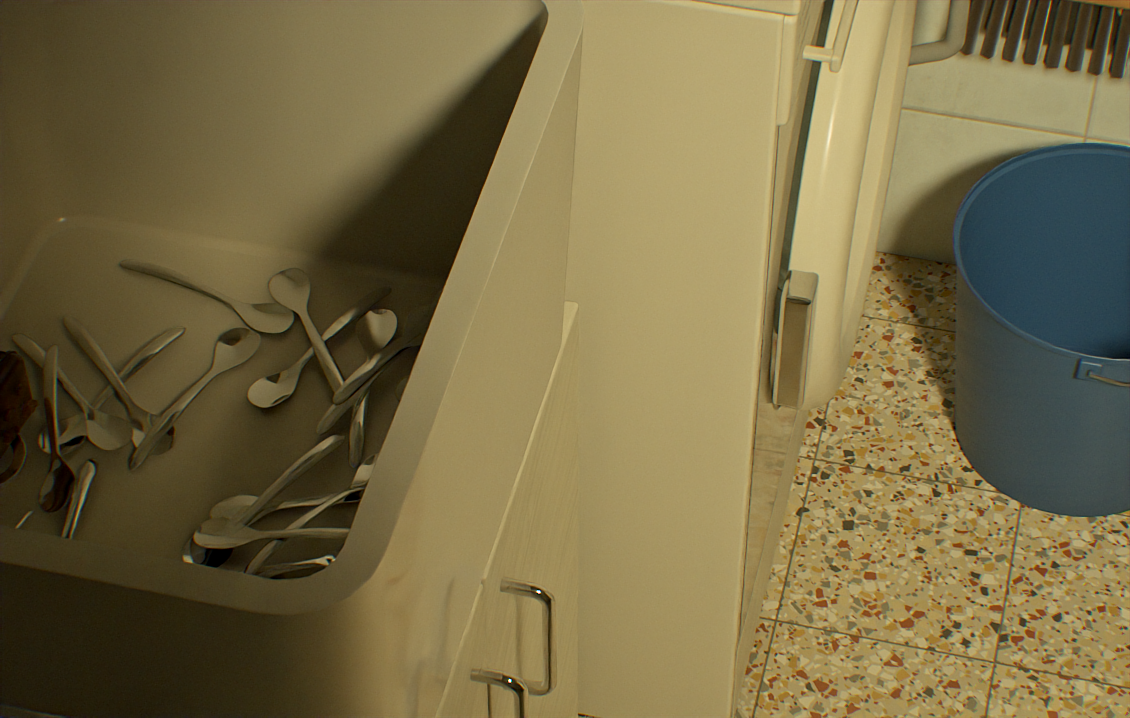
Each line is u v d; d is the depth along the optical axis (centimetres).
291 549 163.2
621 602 214.6
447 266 178.2
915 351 259.4
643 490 203.4
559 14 158.1
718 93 171.8
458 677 161.6
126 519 165.0
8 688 139.2
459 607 156.8
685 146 176.0
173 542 163.7
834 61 174.0
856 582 239.6
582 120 176.6
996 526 244.1
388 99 168.9
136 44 171.0
